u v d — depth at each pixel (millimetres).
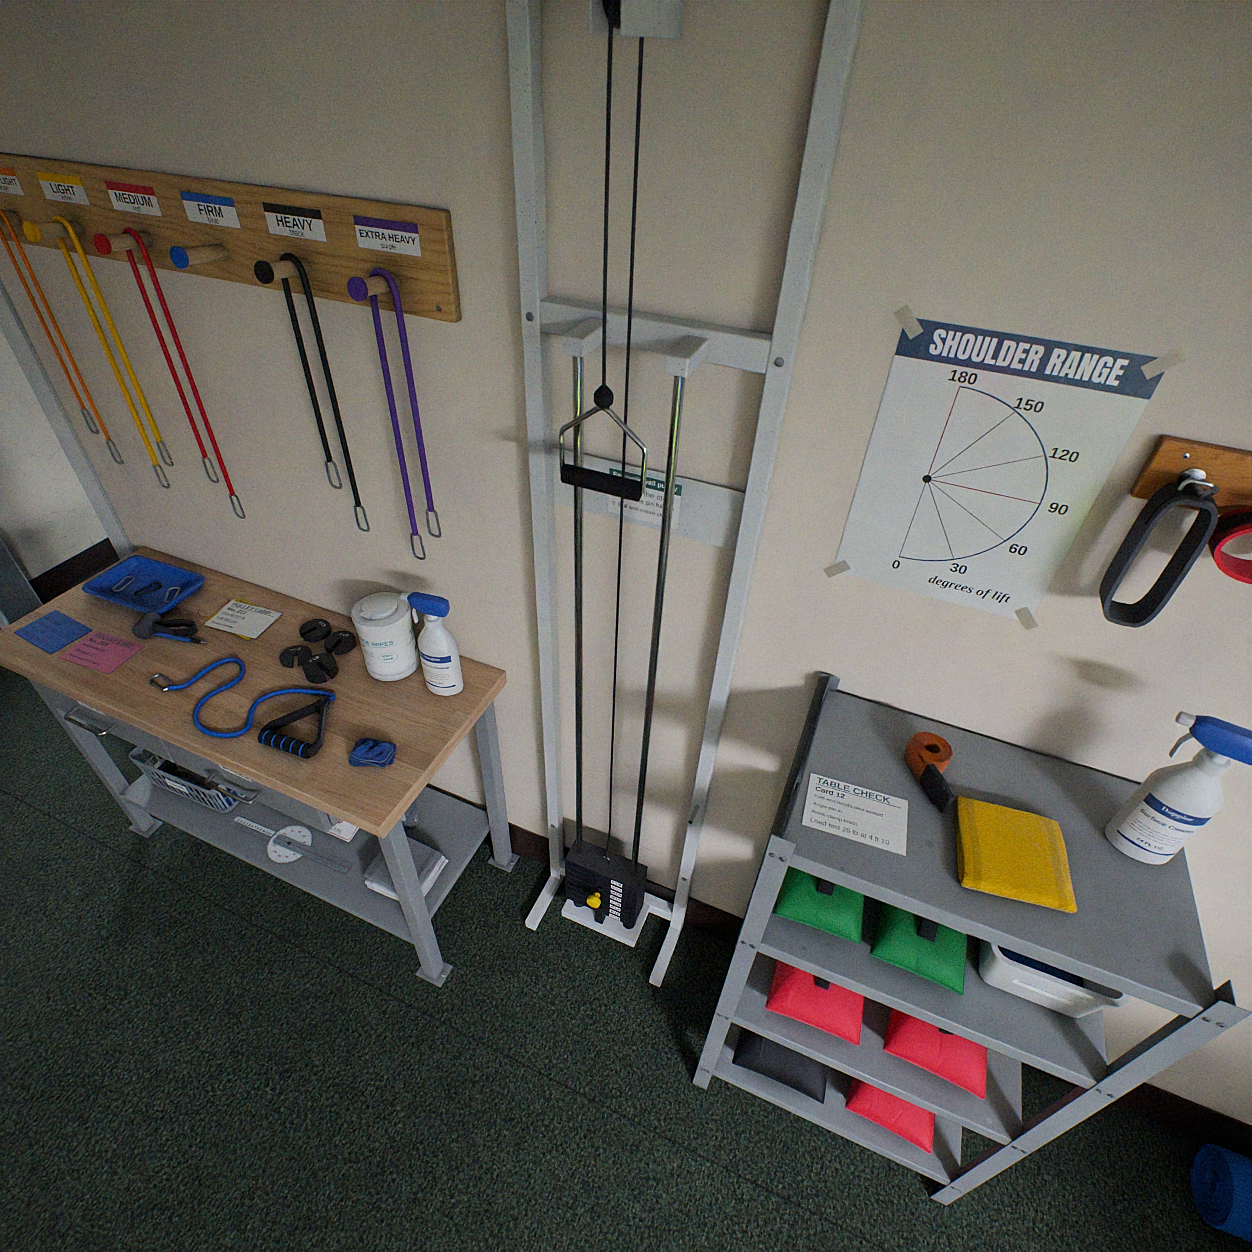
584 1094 1686
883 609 1149
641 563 1295
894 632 1167
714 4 776
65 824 2186
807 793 1095
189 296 1349
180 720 1496
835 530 1099
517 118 886
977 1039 1108
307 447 1469
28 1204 1485
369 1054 1733
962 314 858
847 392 968
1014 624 1073
